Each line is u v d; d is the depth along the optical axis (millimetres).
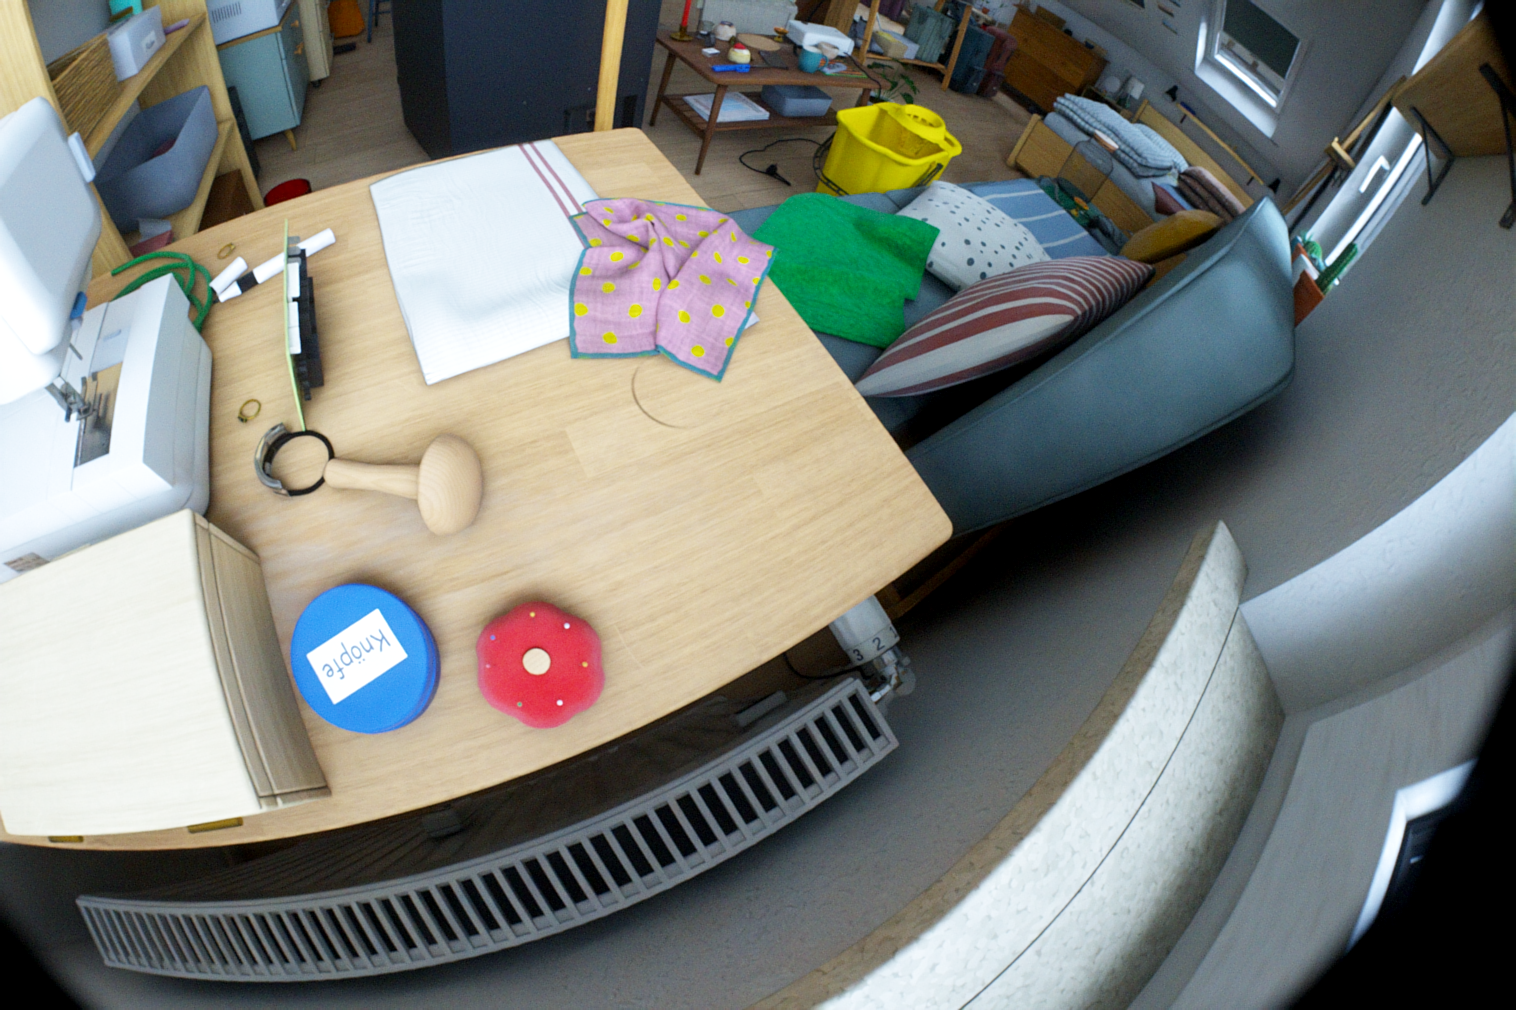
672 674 277
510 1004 142
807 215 1107
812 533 346
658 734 645
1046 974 69
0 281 90
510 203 488
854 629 383
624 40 1536
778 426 394
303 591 256
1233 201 1982
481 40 1232
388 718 206
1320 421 217
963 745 296
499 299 411
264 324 362
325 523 285
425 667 227
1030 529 1045
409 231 444
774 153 2121
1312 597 126
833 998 75
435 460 268
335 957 146
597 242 467
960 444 558
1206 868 82
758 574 323
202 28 814
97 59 393
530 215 481
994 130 3109
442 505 265
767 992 120
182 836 130
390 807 195
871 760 303
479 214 472
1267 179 2238
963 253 999
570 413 370
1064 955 73
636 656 280
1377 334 181
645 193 540
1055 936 80
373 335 377
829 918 167
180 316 273
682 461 363
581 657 244
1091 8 2897
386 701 211
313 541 276
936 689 469
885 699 356
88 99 395
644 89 1759
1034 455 466
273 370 340
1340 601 108
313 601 231
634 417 377
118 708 118
